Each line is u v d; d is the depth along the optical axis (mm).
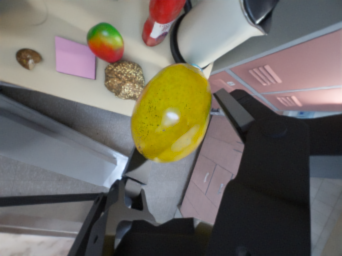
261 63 339
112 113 1106
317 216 941
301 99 468
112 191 69
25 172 923
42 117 798
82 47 251
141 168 88
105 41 215
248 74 411
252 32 215
